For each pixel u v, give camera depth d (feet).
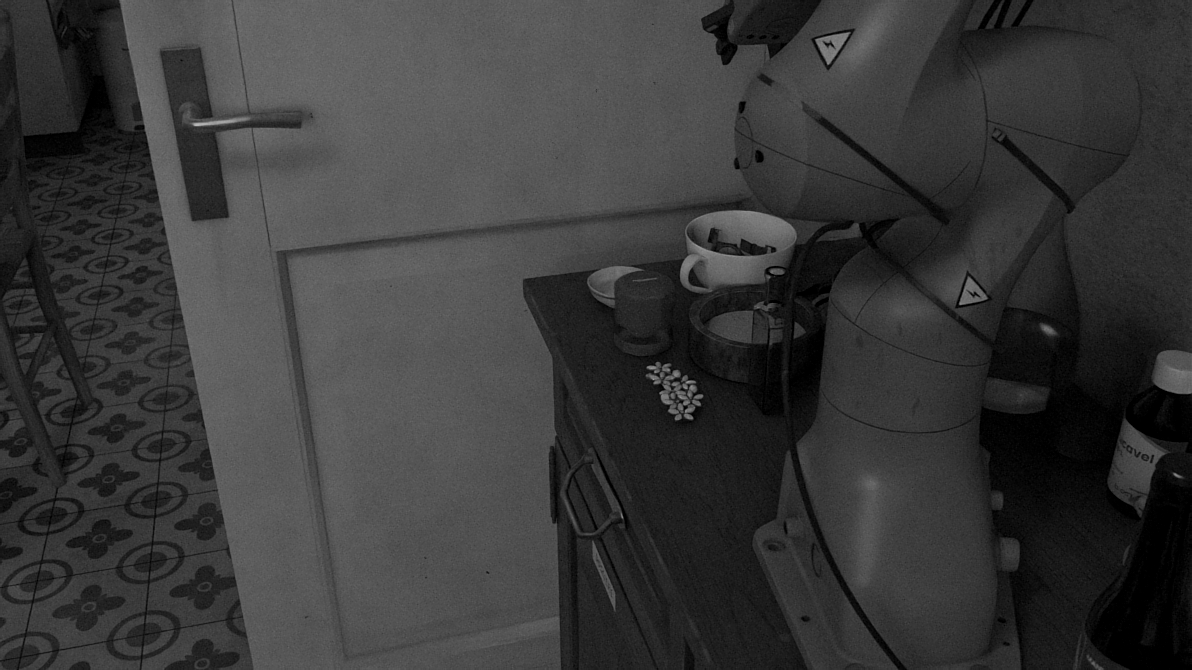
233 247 4.403
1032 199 2.297
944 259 2.422
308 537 5.110
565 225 4.792
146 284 10.602
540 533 5.480
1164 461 1.904
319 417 4.908
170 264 10.965
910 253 2.483
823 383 2.648
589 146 4.597
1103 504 3.039
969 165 2.216
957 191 2.258
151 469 8.101
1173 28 3.023
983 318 2.411
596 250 4.854
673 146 4.694
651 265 4.298
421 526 5.277
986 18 2.363
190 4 3.962
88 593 6.998
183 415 8.698
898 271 2.435
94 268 10.898
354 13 4.120
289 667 5.423
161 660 6.514
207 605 6.902
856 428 2.563
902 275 2.427
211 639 6.656
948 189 2.246
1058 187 2.288
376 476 5.087
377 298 4.689
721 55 4.361
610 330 3.868
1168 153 3.100
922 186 2.221
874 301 2.447
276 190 4.345
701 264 3.896
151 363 9.367
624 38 4.427
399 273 4.666
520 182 4.590
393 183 4.453
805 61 2.178
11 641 6.649
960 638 2.472
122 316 10.067
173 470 8.090
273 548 5.089
